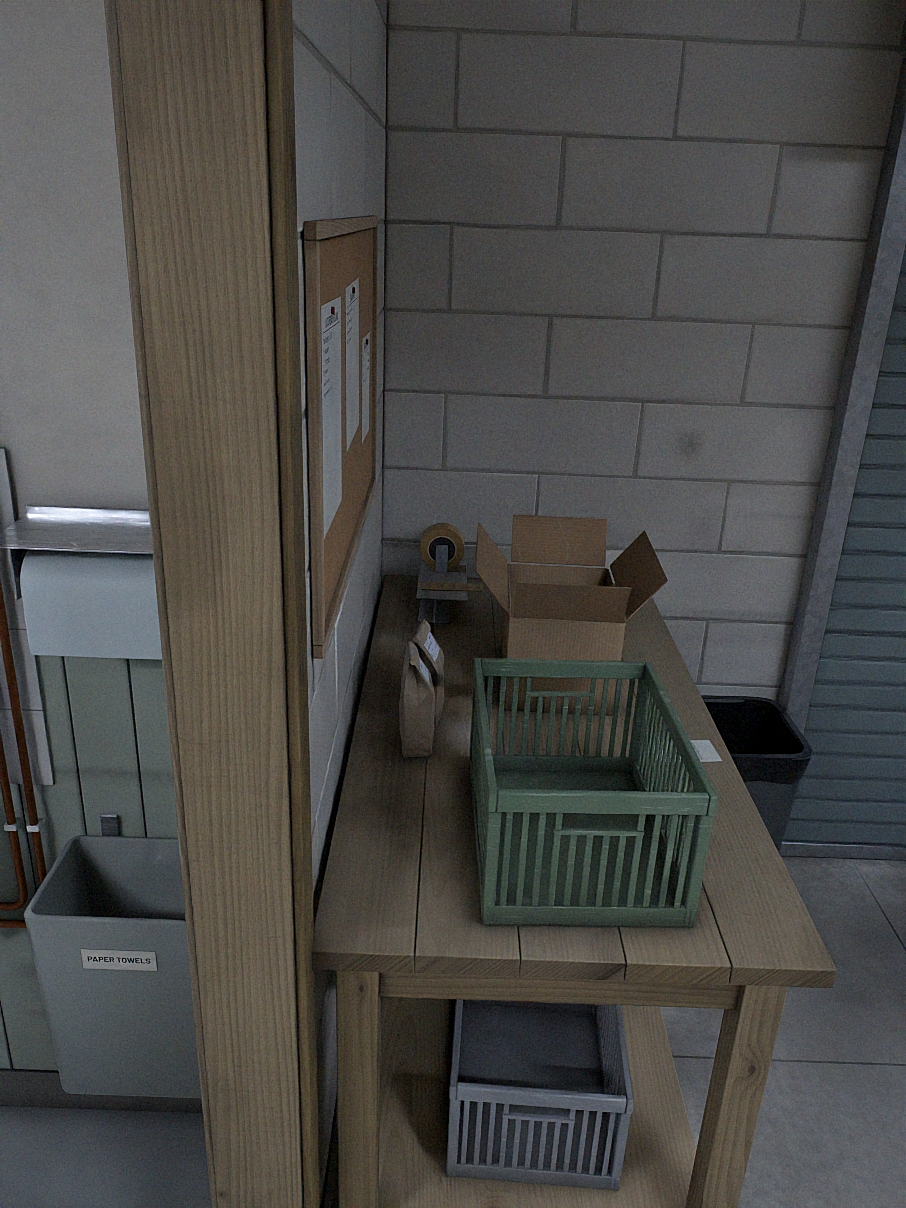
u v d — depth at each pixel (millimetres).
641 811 1236
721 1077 1414
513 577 2082
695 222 2236
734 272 2278
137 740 1643
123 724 1629
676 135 2165
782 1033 2237
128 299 1359
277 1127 1311
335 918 1313
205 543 981
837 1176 1906
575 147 2176
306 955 1205
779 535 2534
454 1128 1589
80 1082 1656
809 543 2531
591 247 2259
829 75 2116
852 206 2219
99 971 1549
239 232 865
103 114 1268
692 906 1301
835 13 2070
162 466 950
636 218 2233
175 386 919
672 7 2068
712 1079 1458
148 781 1673
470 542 2552
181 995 1569
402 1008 1981
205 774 1090
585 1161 1668
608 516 2518
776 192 2211
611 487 2487
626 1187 1635
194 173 846
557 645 1816
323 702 1422
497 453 2455
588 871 1278
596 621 1788
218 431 936
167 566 991
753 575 2578
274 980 1208
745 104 2139
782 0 2062
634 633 2245
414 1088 1802
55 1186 1827
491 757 1300
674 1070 1862
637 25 2082
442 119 2157
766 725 2668
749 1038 1358
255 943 1185
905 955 2491
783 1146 1964
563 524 2082
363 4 1598
